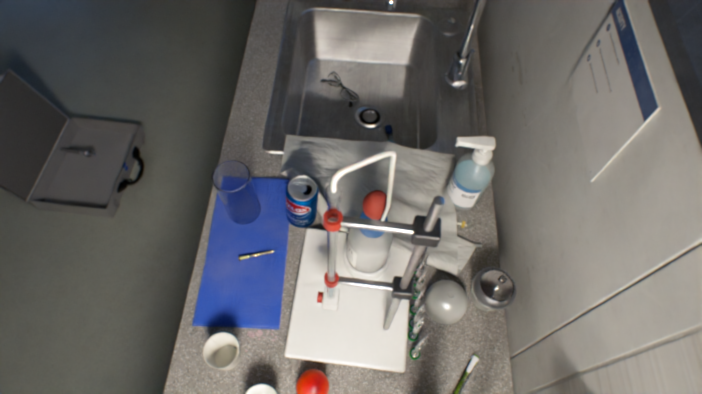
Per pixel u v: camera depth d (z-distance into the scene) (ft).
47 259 6.290
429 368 2.870
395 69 4.830
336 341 2.861
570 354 2.508
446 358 2.902
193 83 7.859
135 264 6.289
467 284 3.138
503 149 3.835
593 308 2.340
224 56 8.178
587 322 2.362
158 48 8.221
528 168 3.274
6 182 6.228
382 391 2.799
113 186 6.855
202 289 3.056
